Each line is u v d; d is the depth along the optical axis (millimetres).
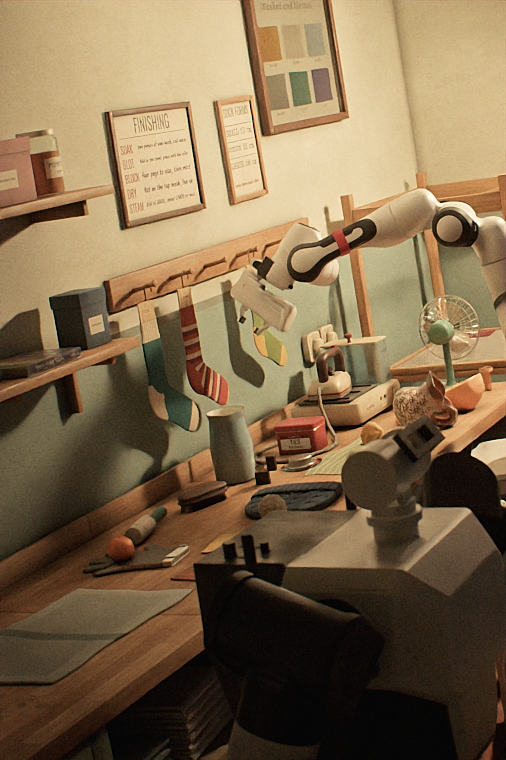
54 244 3716
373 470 1660
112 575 3364
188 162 4320
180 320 4218
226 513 3763
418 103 5827
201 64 4449
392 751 1646
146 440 4004
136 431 3965
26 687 2712
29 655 2878
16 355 3492
